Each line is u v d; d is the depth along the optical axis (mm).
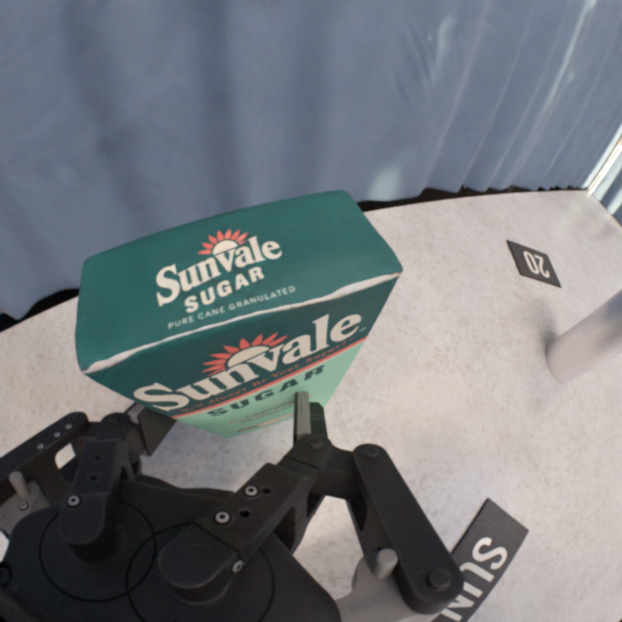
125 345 51
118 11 74
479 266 321
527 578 116
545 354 254
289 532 62
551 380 236
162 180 208
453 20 152
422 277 299
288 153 266
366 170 321
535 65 206
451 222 365
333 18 141
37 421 166
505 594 111
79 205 188
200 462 181
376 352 245
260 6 117
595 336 179
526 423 209
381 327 260
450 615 106
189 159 215
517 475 181
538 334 270
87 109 130
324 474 78
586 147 435
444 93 238
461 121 302
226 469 180
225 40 129
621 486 147
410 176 348
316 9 135
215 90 167
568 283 331
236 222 72
